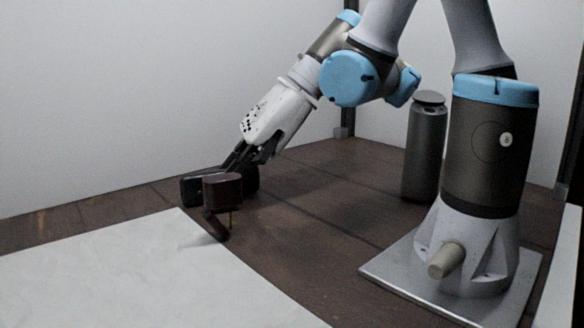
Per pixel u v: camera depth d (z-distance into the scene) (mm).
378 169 667
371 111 867
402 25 335
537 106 244
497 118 248
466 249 279
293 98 459
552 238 377
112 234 405
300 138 828
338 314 287
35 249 343
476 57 351
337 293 317
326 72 357
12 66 377
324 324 275
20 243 352
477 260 273
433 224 326
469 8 342
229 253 383
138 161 565
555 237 379
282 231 436
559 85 501
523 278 294
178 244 396
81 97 468
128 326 253
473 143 268
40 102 420
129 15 488
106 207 480
